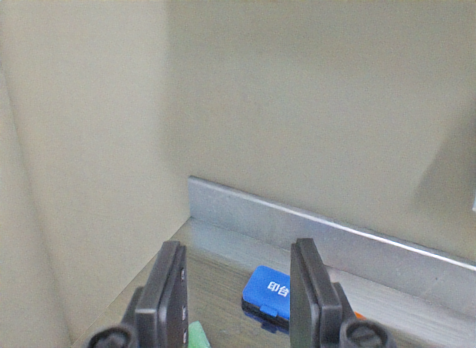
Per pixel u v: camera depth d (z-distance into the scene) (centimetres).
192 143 65.3
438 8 41.6
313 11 48.2
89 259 93.9
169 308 9.7
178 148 67.2
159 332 9.3
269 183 60.6
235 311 51.7
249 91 56.5
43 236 101.1
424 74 44.7
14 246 94.4
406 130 47.9
